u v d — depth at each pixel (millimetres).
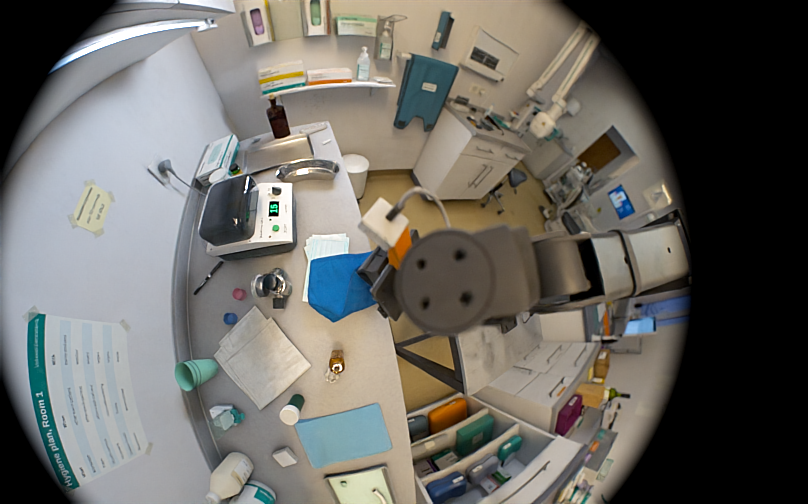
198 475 181
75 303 87
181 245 407
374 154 1314
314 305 382
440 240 84
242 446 298
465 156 897
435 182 1266
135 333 216
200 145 491
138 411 148
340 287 397
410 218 1491
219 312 398
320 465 278
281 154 544
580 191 780
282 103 737
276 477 271
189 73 276
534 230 1521
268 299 409
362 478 274
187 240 437
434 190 1319
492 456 371
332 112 876
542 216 1607
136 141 193
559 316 768
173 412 235
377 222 141
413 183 1611
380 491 255
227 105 626
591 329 460
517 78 381
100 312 140
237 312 399
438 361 1168
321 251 421
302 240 449
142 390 182
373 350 378
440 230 85
